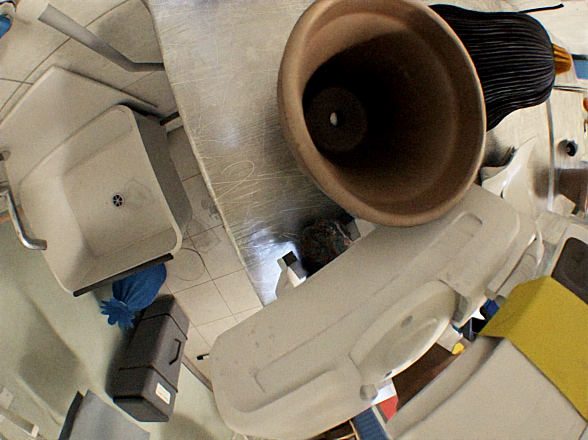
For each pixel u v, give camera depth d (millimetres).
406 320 81
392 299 98
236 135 164
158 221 695
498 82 90
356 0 68
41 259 613
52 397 355
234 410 79
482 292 82
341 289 116
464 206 109
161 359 874
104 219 652
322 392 69
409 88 123
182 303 1358
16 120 168
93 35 130
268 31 143
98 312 873
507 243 78
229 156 168
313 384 73
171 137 1073
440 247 103
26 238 243
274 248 196
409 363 101
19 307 409
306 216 193
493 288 79
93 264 642
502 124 208
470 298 79
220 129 160
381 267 113
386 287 105
